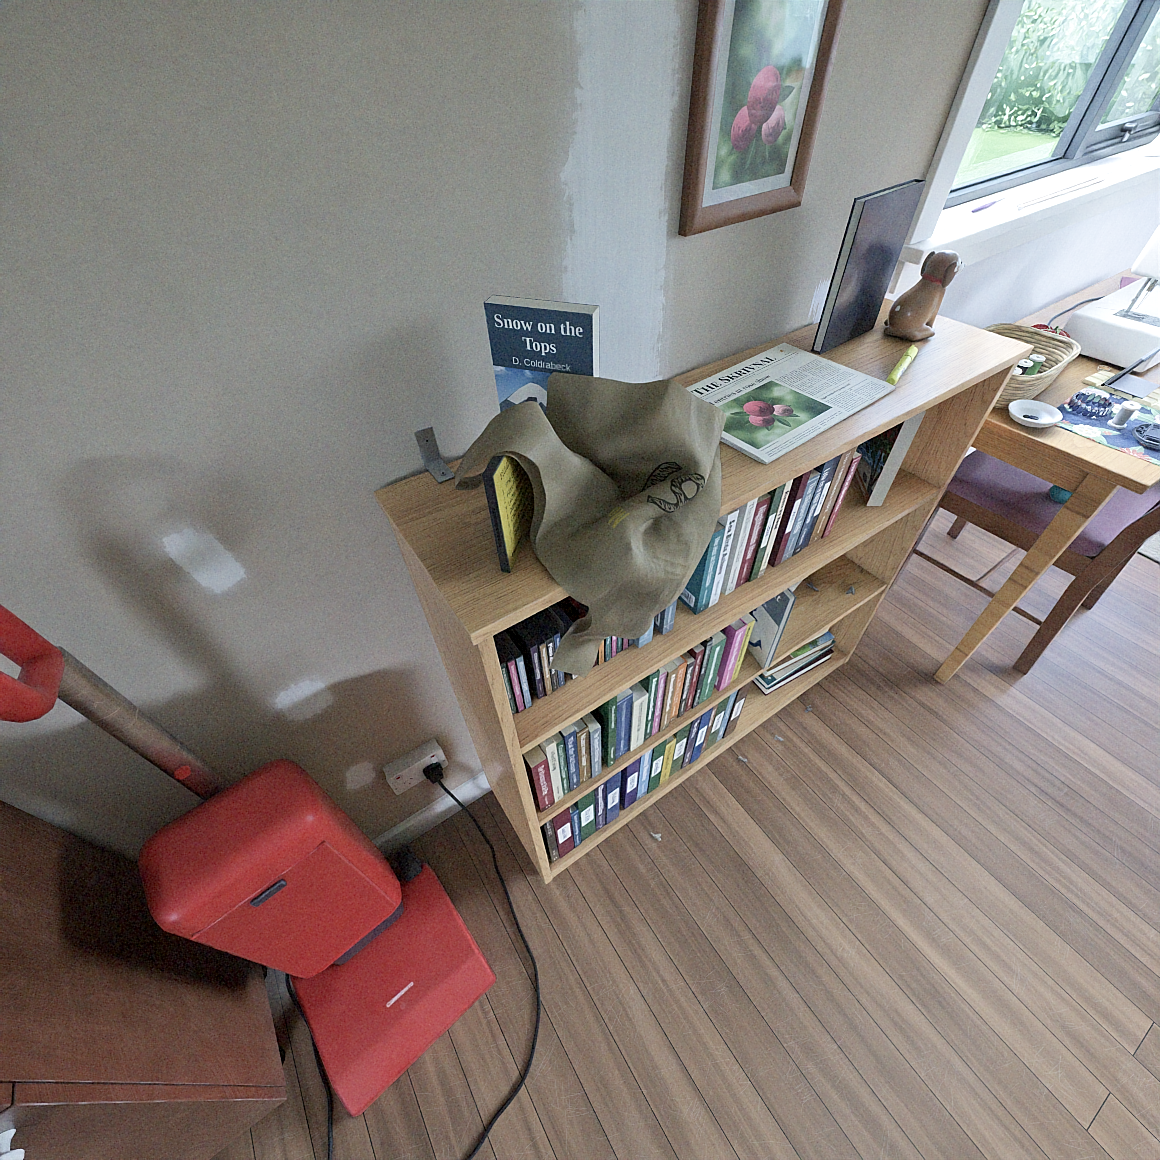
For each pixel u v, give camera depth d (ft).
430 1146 3.121
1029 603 5.663
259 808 2.280
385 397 2.076
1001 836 4.141
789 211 2.657
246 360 1.753
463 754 3.974
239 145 1.460
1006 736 4.681
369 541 2.421
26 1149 1.830
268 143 1.488
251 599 2.266
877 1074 3.268
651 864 4.070
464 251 1.926
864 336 3.068
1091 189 3.925
